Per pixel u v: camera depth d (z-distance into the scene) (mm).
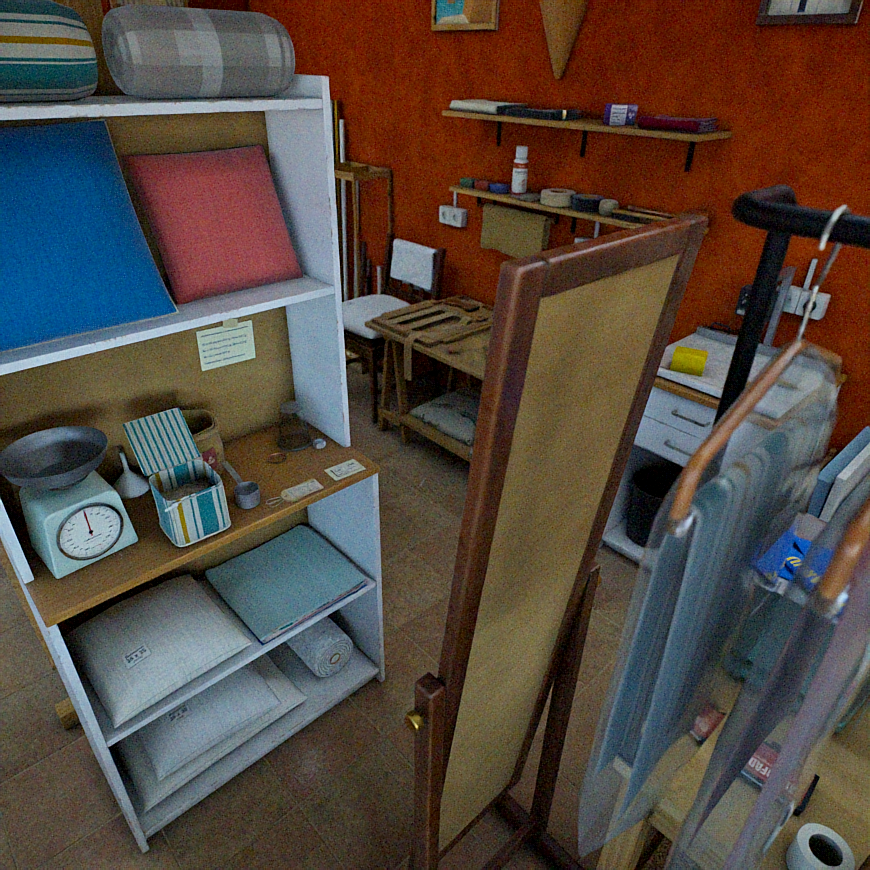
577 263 623
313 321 1614
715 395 2057
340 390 1631
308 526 2070
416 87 3299
